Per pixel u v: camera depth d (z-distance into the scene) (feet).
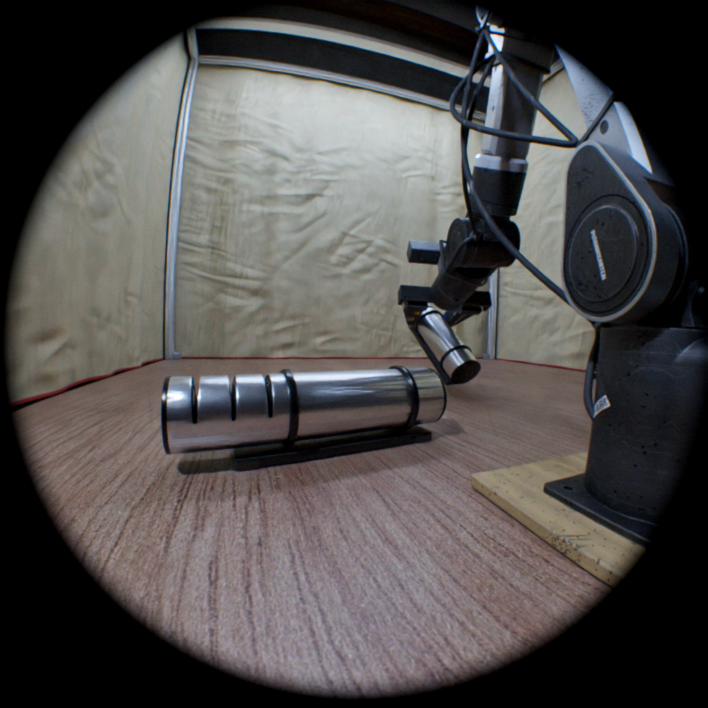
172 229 2.628
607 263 0.410
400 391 0.791
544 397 1.467
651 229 0.332
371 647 0.262
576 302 0.484
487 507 0.523
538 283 3.047
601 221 0.417
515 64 0.810
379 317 3.279
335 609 0.310
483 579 0.353
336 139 3.092
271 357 2.984
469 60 4.818
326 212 3.093
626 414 0.413
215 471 0.633
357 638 0.273
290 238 3.034
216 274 2.855
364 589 0.342
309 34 2.442
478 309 1.624
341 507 0.523
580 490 0.487
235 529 0.445
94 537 0.372
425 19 3.847
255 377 0.682
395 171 3.287
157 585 0.314
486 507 0.523
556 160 2.781
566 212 0.504
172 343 2.667
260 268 2.956
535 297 3.091
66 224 1.189
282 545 0.417
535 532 0.433
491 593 0.329
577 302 0.482
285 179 2.970
